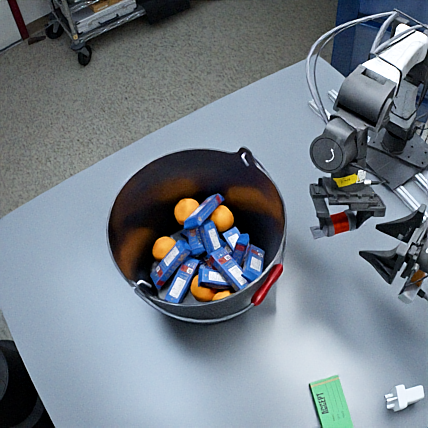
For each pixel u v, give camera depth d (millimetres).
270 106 1313
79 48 2423
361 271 1045
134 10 2502
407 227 781
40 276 1092
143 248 1044
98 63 2593
